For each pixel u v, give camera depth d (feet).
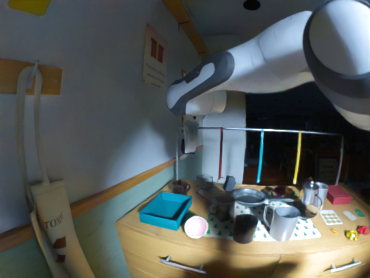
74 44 1.186
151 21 2.524
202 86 0.917
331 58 0.189
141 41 2.350
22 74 0.659
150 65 2.713
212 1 4.061
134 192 2.487
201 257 1.402
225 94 1.334
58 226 0.894
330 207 1.660
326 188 1.841
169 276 1.626
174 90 1.201
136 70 2.353
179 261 1.517
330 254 0.837
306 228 1.394
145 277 1.825
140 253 1.740
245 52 0.670
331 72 0.206
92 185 1.655
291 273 1.024
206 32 6.476
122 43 1.919
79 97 1.421
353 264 0.576
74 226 1.318
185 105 1.208
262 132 2.783
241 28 5.709
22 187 0.810
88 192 1.587
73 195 1.374
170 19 3.314
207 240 1.554
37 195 0.785
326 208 1.676
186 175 5.108
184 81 1.085
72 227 1.192
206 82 0.876
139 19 2.159
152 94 2.909
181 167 4.624
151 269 1.727
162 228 1.804
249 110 41.233
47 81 0.966
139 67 2.419
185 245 1.484
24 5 0.432
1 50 0.450
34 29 0.677
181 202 2.544
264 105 29.721
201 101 1.261
